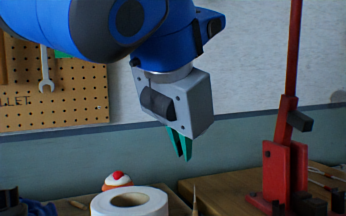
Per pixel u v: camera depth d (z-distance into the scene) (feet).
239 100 3.487
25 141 2.840
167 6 1.127
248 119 3.543
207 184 3.138
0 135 2.772
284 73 3.639
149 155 3.218
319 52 3.766
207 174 3.445
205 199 2.811
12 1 1.101
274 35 3.550
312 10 3.680
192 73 1.477
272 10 3.513
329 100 3.880
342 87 3.925
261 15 3.475
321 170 3.399
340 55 3.869
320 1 3.704
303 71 3.719
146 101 1.562
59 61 2.797
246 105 3.520
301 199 2.329
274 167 2.480
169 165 3.296
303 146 2.415
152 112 1.569
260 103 3.575
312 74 3.764
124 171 3.151
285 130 2.449
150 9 1.068
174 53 1.325
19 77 2.708
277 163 2.444
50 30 1.028
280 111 2.460
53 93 2.805
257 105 3.565
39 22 1.046
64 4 0.952
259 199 2.641
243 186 3.059
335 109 3.921
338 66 3.875
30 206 2.577
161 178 3.281
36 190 2.907
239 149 3.543
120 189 2.595
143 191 2.543
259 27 3.481
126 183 2.724
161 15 1.118
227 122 3.464
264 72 3.554
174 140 1.800
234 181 3.188
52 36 1.043
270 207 2.497
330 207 2.585
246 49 3.456
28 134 2.842
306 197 2.342
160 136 3.236
